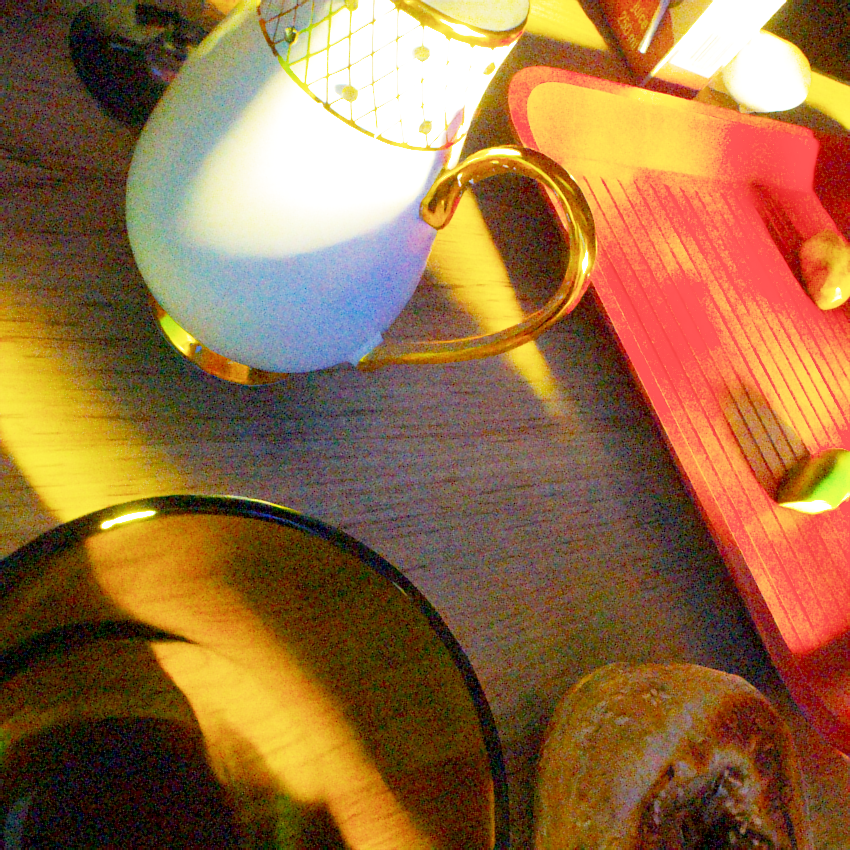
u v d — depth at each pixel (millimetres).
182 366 212
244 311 175
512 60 357
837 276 400
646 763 195
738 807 210
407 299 195
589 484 276
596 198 341
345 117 146
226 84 152
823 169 471
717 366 340
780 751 223
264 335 181
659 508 291
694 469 275
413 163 156
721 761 209
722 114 401
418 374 255
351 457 229
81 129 224
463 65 140
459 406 259
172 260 173
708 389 331
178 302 181
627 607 263
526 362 283
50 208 210
